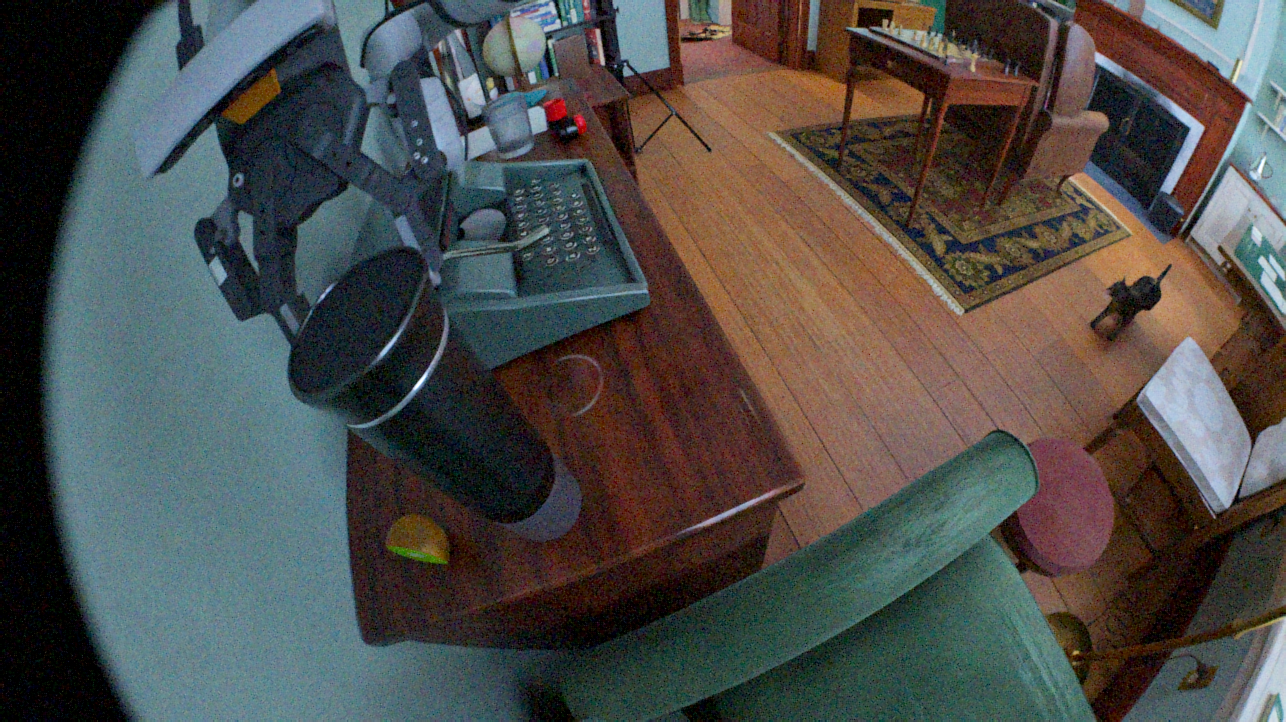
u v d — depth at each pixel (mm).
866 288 1533
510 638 453
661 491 338
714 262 1603
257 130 79
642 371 400
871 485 1138
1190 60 1130
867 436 1218
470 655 417
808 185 1899
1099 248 1763
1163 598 851
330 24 62
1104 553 973
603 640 787
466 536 310
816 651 559
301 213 112
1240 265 626
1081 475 817
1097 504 775
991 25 1278
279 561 191
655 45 2337
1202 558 844
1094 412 1242
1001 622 540
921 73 1230
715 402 382
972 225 1766
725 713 514
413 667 300
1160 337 1447
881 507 524
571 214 506
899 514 503
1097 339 1425
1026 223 1813
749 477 345
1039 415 1243
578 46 1118
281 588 180
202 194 139
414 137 132
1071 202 1990
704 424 371
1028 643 515
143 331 79
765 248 1646
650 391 388
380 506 318
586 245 471
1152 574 905
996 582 581
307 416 296
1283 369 531
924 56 1205
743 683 538
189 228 128
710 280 1551
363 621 255
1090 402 1265
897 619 565
